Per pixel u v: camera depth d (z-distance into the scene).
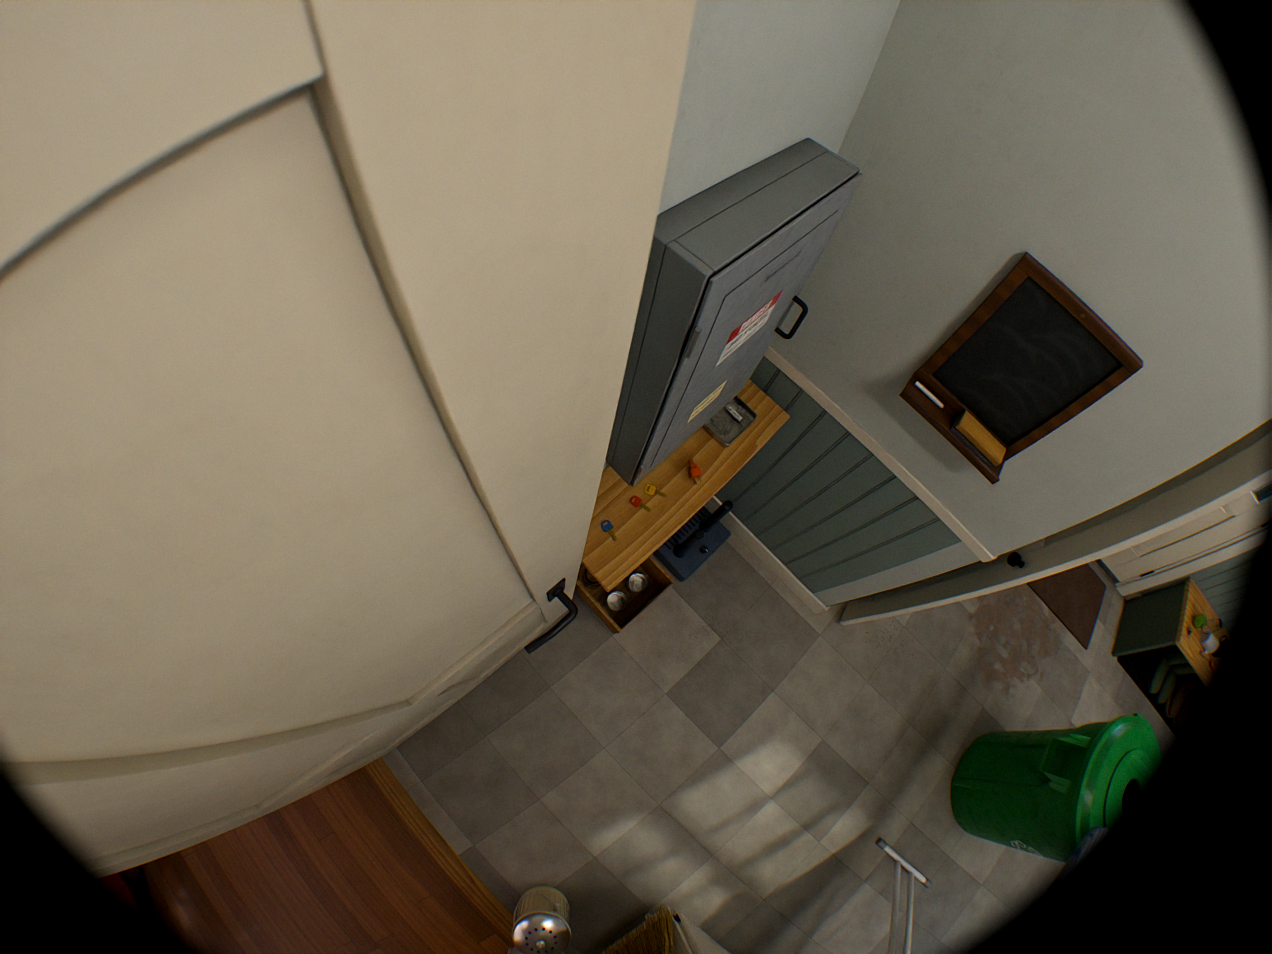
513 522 0.326
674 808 1.279
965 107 0.527
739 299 0.537
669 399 0.635
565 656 1.602
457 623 0.516
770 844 1.175
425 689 0.730
